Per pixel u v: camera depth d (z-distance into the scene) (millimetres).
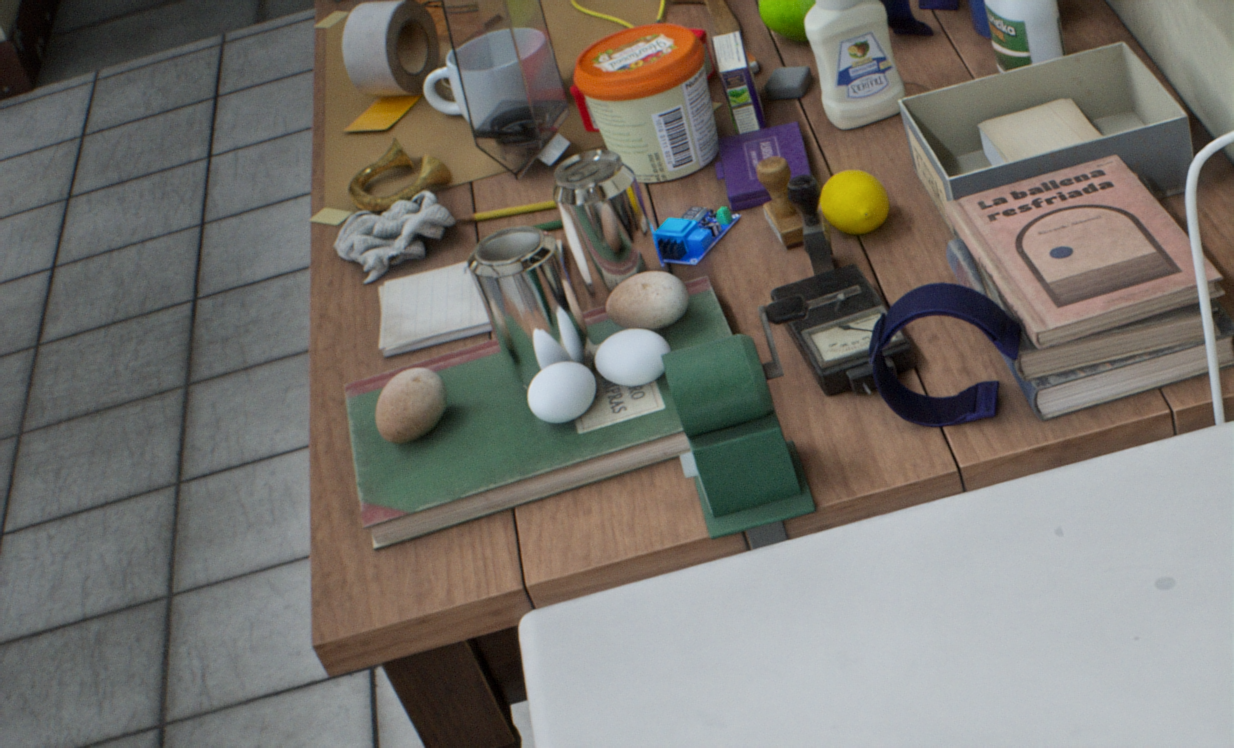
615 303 1599
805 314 1402
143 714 2674
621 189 1627
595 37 2104
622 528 1481
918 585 1310
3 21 4220
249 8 4431
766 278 1703
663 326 1607
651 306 1588
